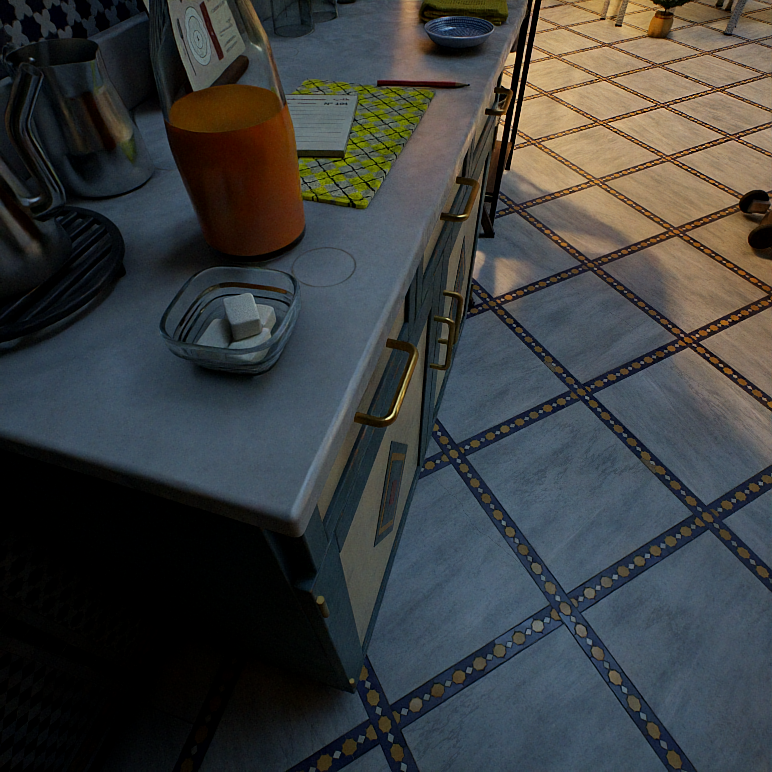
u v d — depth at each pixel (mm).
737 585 1118
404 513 1081
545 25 3693
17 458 400
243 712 977
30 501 505
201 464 301
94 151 463
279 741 947
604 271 1838
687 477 1293
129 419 323
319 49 770
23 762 729
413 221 464
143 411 327
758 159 2360
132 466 301
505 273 1838
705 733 946
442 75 695
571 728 954
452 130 585
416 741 944
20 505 534
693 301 1726
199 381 343
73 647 778
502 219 2066
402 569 1151
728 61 3177
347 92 651
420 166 531
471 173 883
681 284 1785
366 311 386
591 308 1710
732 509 1235
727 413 1421
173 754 937
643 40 3453
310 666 807
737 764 916
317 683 1007
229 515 301
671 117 2664
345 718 969
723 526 1207
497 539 1194
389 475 765
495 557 1166
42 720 748
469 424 1408
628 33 3551
